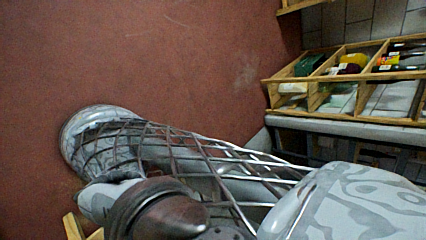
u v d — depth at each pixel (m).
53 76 0.814
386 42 1.639
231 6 1.393
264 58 1.803
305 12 2.026
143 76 1.072
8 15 0.694
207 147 0.488
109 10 0.897
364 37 1.838
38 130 0.820
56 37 0.794
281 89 1.896
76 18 0.824
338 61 1.899
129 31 0.974
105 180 0.209
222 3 1.332
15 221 0.834
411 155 1.462
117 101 1.009
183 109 1.305
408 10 1.562
